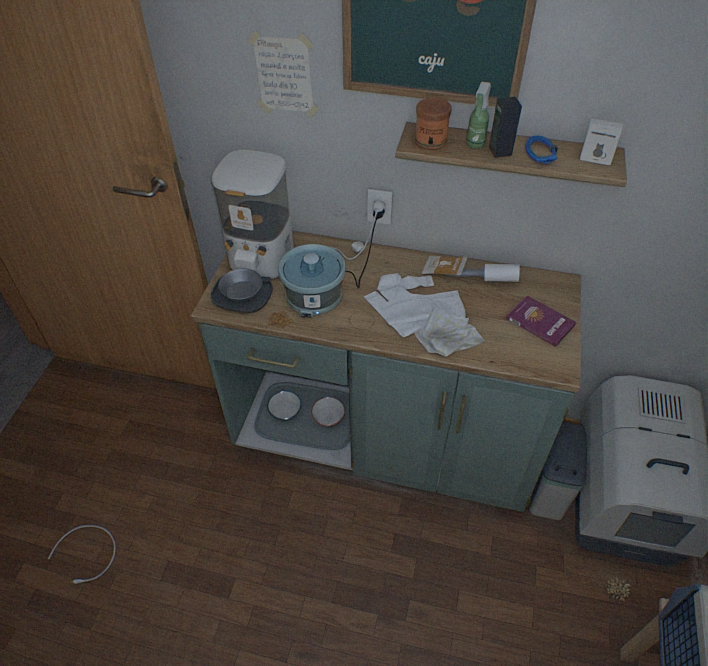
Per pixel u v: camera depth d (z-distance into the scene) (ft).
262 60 5.531
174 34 5.555
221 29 5.417
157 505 7.533
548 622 6.601
